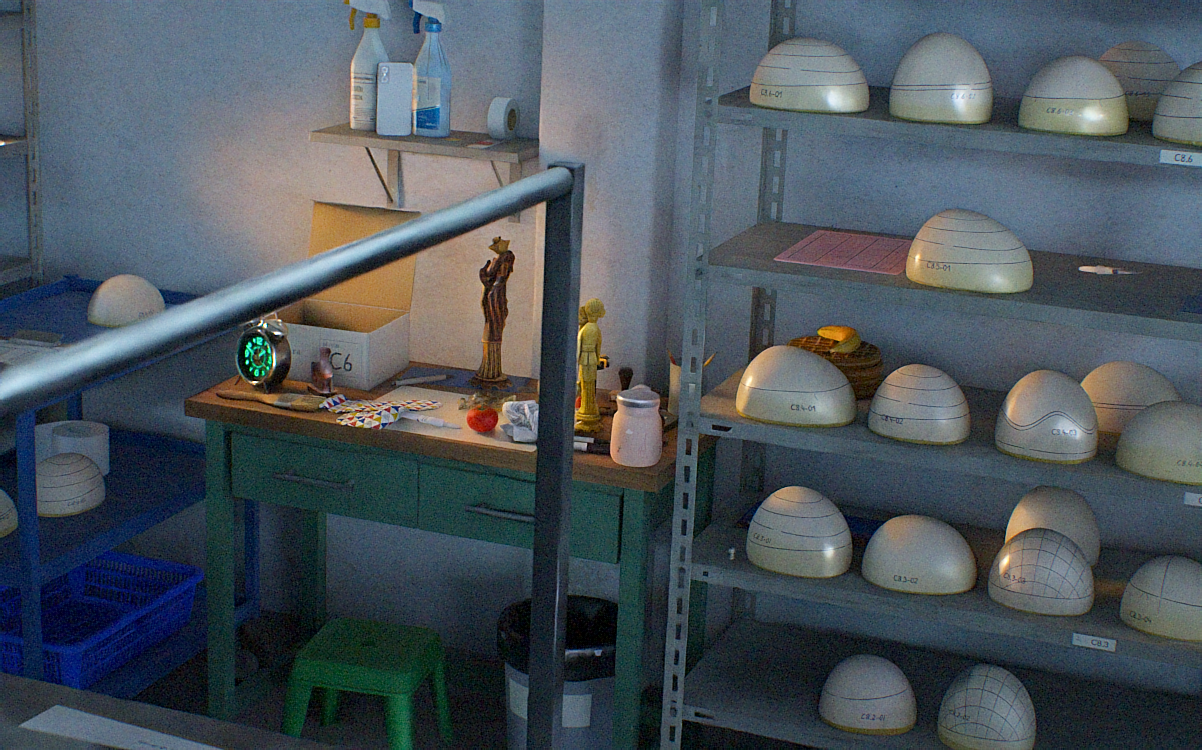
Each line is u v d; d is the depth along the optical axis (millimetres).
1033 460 3358
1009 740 3497
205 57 4357
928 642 4065
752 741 4258
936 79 3273
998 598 3466
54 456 4093
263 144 4355
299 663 4034
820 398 3485
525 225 4174
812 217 3947
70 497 4035
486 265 3984
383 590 4509
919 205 3864
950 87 3270
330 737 4285
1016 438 3363
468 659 4467
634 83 3889
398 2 4162
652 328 4027
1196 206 3678
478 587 4417
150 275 4539
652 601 4270
